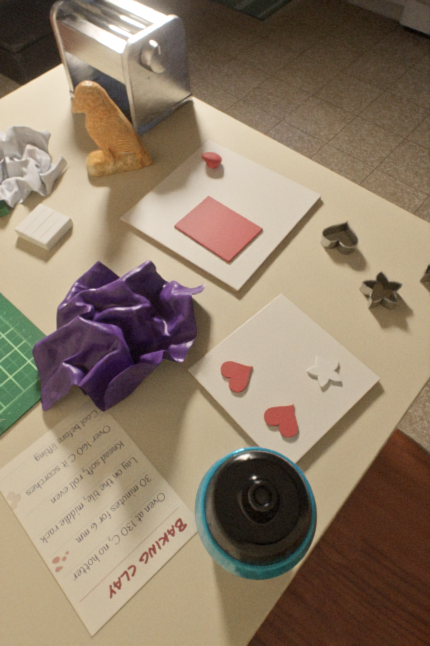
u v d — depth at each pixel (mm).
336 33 2184
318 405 459
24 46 1878
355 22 2230
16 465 442
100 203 619
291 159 655
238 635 369
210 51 2131
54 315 529
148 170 650
